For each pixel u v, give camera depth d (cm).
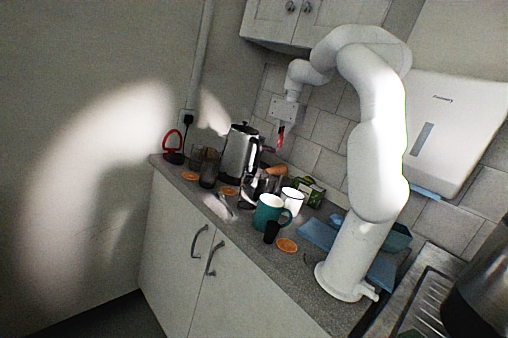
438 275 83.4
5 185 81.8
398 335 51.7
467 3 79.6
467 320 56.6
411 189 92.1
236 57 120.8
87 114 88.5
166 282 112.0
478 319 54.7
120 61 88.4
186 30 99.3
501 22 75.0
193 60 106.0
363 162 47.1
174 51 99.6
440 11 84.0
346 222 59.3
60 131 85.3
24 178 84.3
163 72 100.2
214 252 86.1
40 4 70.1
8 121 75.7
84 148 92.5
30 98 76.7
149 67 95.8
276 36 97.9
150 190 120.0
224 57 116.3
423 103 77.1
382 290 70.6
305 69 87.7
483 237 80.0
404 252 89.7
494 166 77.1
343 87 106.7
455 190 74.6
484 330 53.7
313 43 87.4
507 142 75.0
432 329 60.6
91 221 106.5
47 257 100.6
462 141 71.6
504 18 74.6
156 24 91.1
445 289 77.0
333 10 82.6
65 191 94.5
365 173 47.1
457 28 81.4
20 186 84.5
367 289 60.3
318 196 100.1
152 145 110.6
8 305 98.9
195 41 103.7
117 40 85.2
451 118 72.9
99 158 97.6
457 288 61.5
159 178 109.9
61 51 76.8
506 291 51.3
